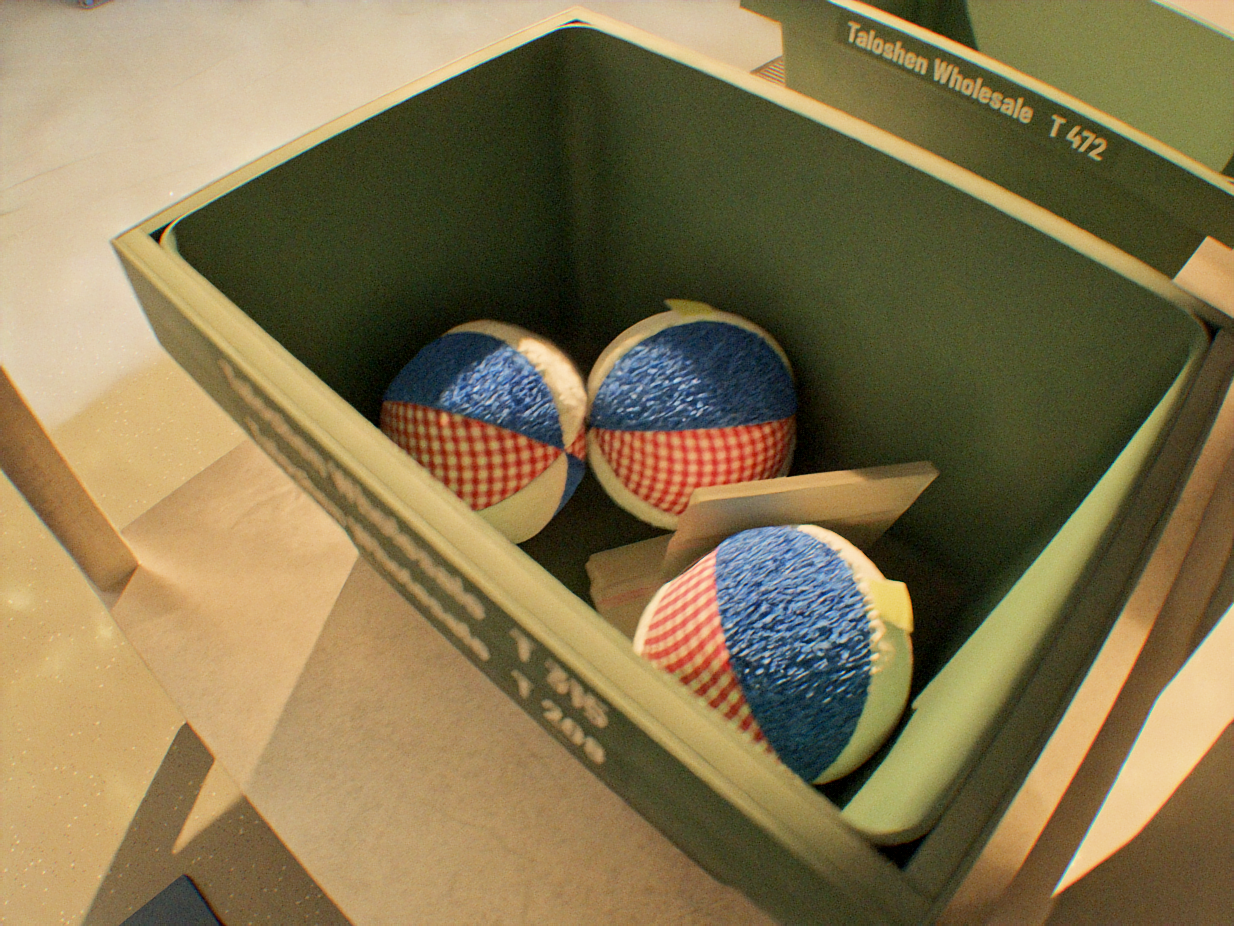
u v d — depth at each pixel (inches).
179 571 21.43
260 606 20.84
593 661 9.26
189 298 12.93
